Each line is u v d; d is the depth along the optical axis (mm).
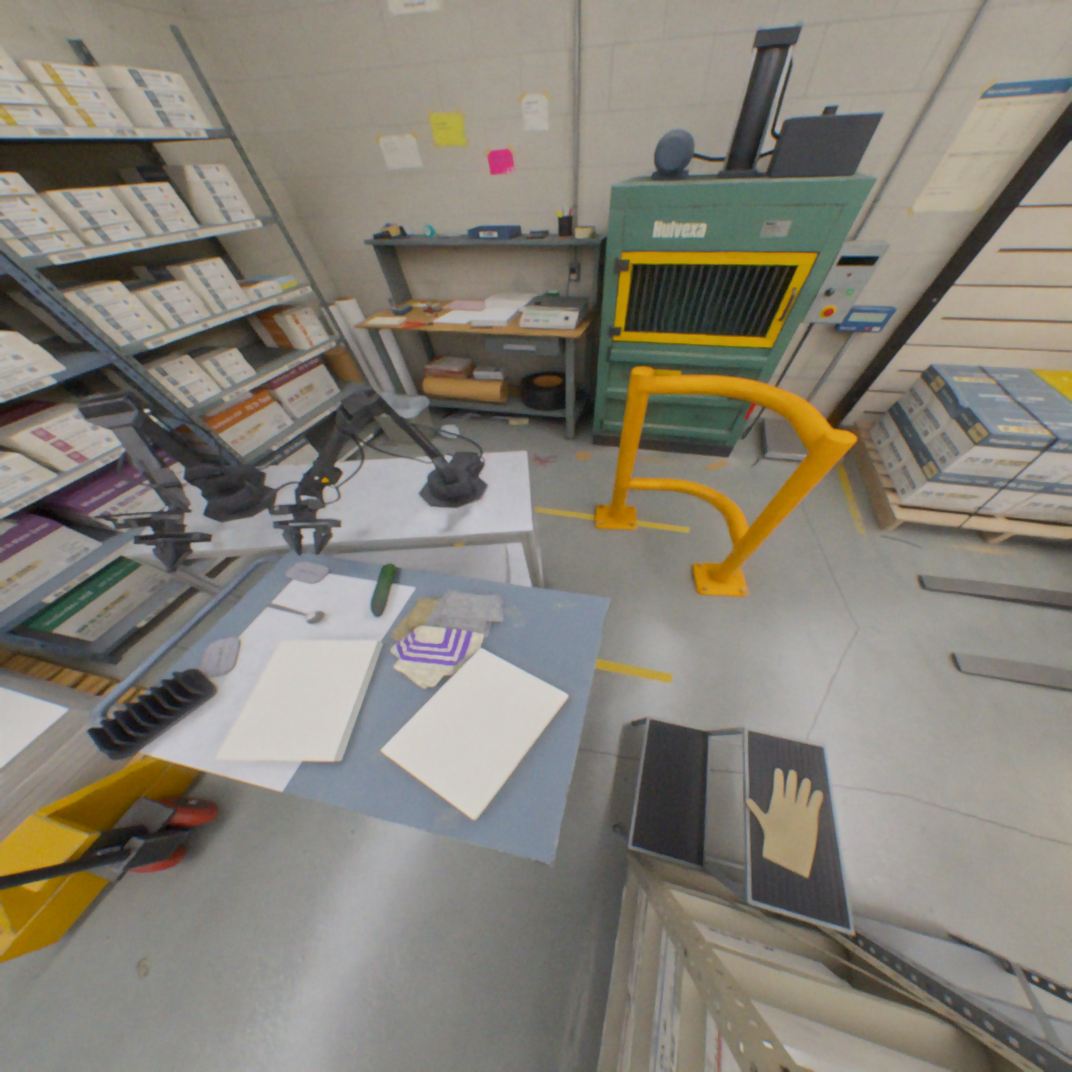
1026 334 2088
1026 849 1150
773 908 766
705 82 1622
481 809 615
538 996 983
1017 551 1956
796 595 1814
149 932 1090
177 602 1912
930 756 1329
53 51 1438
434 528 1101
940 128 1590
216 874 1174
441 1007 976
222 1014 980
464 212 2225
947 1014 543
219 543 1088
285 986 1010
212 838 1237
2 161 1395
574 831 1218
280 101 1979
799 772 926
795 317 1779
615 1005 912
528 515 1127
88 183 1597
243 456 2059
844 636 1658
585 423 3009
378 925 1084
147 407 1766
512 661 827
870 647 1618
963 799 1241
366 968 1027
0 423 1347
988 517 2021
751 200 1465
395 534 1089
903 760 1324
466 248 2390
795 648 1627
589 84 1698
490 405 2893
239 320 2269
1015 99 1489
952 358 2262
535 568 1308
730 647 1640
